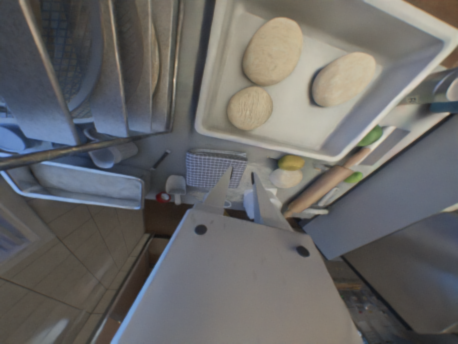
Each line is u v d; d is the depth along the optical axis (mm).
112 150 287
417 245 342
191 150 336
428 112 334
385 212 412
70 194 378
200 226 60
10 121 159
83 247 852
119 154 298
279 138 363
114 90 146
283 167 373
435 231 323
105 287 1317
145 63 182
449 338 1344
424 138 379
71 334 996
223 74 269
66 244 718
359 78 242
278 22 201
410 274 339
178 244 52
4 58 79
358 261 443
